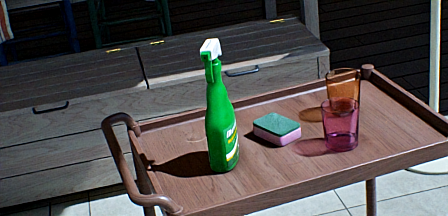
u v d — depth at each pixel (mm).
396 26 4089
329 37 4050
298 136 1555
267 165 1471
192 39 2956
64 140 2619
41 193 2686
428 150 1434
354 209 2521
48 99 2561
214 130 1418
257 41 2853
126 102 2612
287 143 1539
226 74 2612
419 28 4022
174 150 1573
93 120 2612
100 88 2599
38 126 2574
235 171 1464
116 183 2740
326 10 4473
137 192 1305
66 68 2816
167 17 3904
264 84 2707
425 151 1432
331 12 4429
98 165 2691
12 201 2673
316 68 2729
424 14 4216
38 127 2575
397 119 1588
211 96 1419
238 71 2643
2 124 2540
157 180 1465
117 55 2884
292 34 2880
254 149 1538
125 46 2968
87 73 2744
